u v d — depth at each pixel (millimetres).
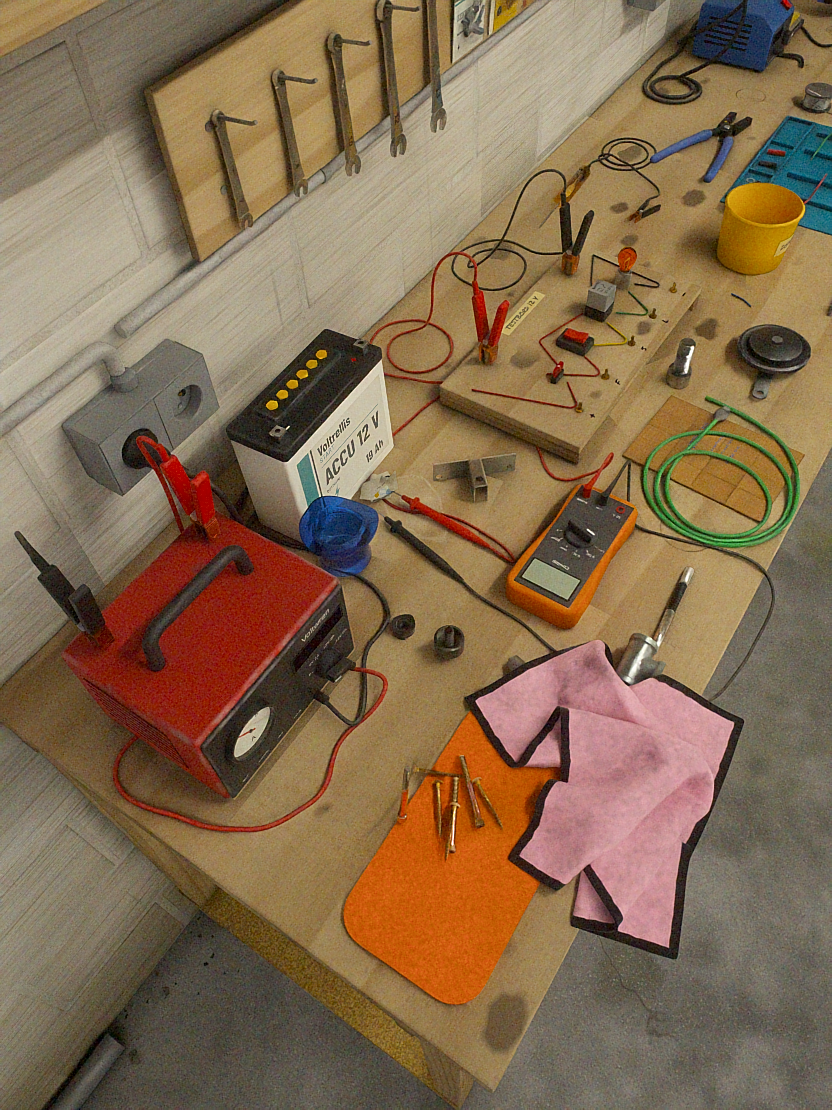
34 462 798
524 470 1029
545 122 1378
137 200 763
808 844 1638
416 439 1065
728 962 1523
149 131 742
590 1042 1459
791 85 1538
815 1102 1397
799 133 1439
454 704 852
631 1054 1446
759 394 1088
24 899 1100
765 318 1173
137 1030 1495
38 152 663
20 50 619
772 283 1216
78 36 651
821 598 1957
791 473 1005
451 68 1058
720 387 1098
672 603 901
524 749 810
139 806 800
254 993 1523
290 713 813
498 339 1059
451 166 1193
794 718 1789
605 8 1384
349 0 834
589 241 1290
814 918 1560
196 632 755
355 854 770
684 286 1173
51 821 1075
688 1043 1453
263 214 888
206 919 1599
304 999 1514
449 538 973
